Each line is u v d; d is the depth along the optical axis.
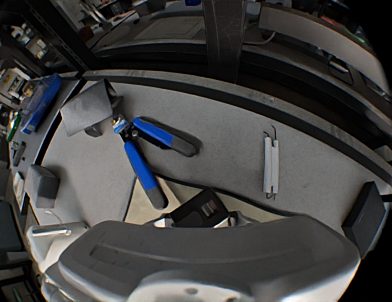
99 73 0.332
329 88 0.155
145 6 0.473
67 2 1.909
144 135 0.232
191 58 0.318
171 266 0.058
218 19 0.153
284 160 0.168
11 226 1.263
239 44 0.180
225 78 0.276
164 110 0.255
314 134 0.151
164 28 0.396
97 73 0.337
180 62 0.407
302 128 0.161
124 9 2.106
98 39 0.594
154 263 0.061
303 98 0.266
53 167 0.306
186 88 0.238
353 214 0.083
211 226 0.112
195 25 0.355
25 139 0.469
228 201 0.173
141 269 0.055
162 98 0.267
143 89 0.293
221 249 0.065
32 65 0.589
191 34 0.335
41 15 0.140
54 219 0.248
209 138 0.213
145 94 0.285
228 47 0.197
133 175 0.228
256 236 0.068
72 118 0.246
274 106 0.168
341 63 0.161
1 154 1.851
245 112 0.211
